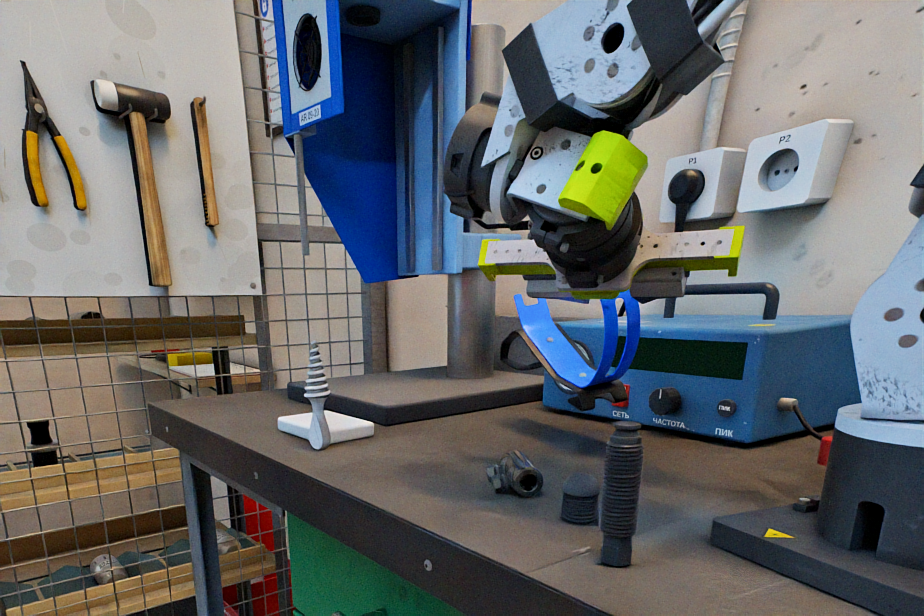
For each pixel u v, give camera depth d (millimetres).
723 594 354
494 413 846
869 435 349
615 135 391
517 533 441
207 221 1205
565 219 416
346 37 852
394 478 571
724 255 467
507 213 454
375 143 905
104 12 1073
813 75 787
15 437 2526
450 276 952
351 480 568
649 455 629
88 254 1117
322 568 671
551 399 833
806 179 756
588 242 440
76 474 1283
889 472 343
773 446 651
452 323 965
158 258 1147
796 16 797
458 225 853
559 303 1103
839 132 754
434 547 448
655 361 700
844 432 365
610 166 392
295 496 616
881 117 748
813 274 804
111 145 1105
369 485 553
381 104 898
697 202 849
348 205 902
